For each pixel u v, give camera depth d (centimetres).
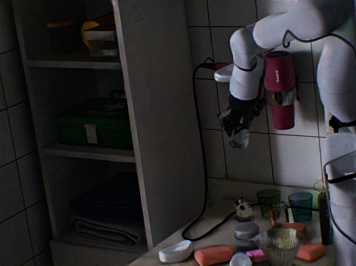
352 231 218.8
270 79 247.7
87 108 274.6
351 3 187.0
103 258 270.6
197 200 279.2
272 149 266.7
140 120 253.1
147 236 261.6
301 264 230.8
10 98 267.5
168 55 262.0
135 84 250.2
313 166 261.3
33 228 278.9
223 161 277.3
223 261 236.2
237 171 275.7
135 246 268.2
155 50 256.8
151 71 255.8
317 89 253.1
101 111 269.4
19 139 271.6
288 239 227.5
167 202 266.2
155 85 257.8
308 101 255.7
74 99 283.1
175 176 268.7
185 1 267.0
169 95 263.7
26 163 274.6
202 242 250.3
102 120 262.6
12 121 268.8
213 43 266.3
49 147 272.9
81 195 278.1
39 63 263.1
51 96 274.6
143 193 257.4
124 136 260.1
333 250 236.2
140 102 252.6
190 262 239.4
